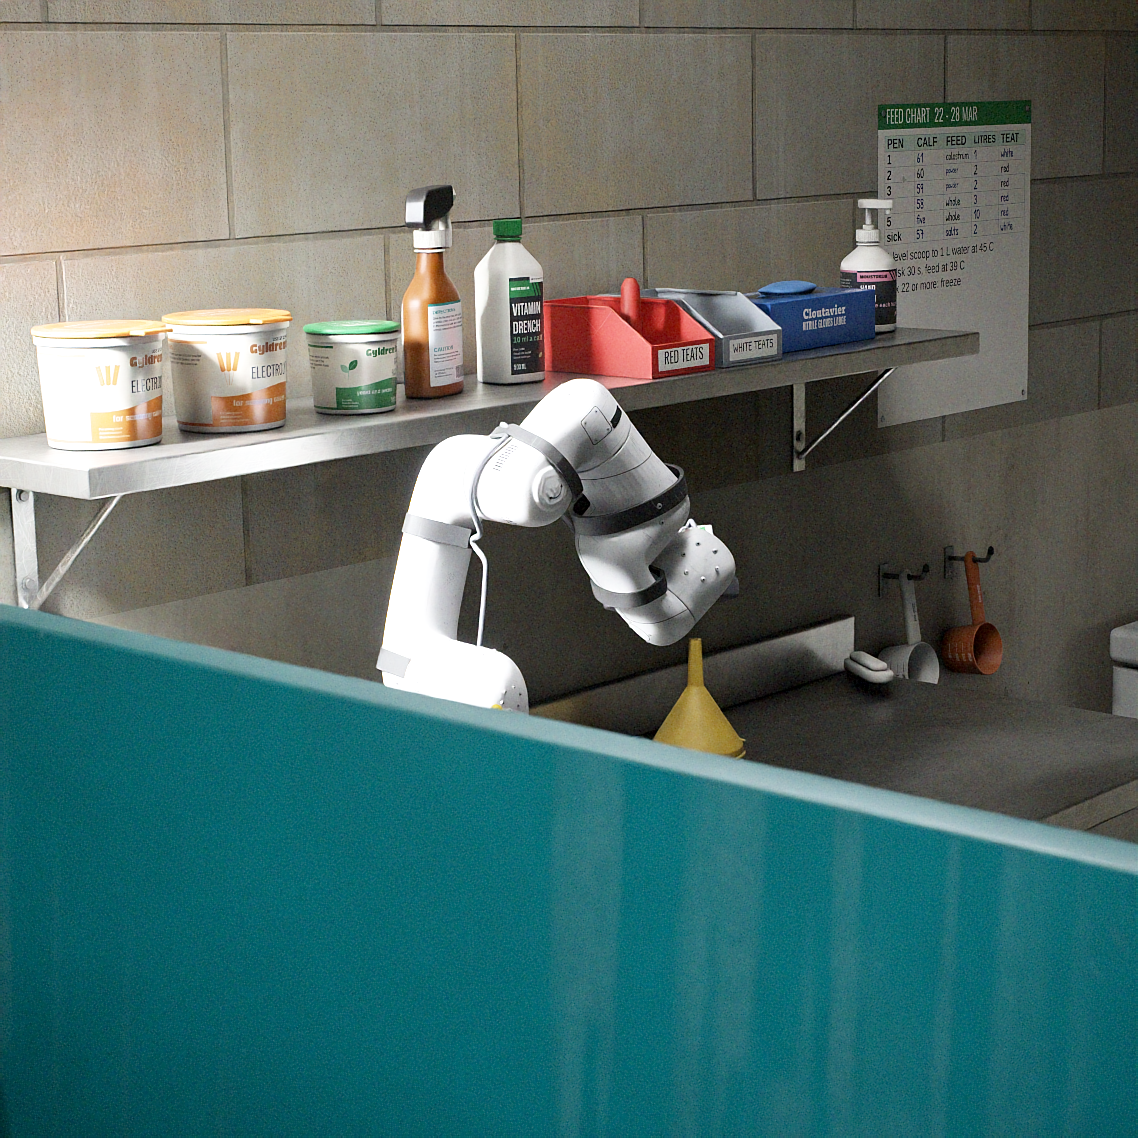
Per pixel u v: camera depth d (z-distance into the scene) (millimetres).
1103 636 4066
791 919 432
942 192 3570
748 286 3263
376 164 2745
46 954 588
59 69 2419
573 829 466
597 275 3039
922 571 3518
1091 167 3869
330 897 516
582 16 2966
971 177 3620
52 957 586
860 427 3488
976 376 3693
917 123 3505
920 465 3611
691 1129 451
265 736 527
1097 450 3983
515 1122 482
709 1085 447
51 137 2422
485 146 2869
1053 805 2826
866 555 3536
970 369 3679
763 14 3221
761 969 437
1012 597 3842
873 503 3534
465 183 2852
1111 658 3931
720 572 2425
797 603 3425
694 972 448
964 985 408
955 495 3689
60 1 2411
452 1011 493
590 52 2983
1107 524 4034
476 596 2945
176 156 2538
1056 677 3969
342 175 2710
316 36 2659
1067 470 3921
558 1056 473
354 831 509
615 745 465
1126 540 4086
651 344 2933
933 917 411
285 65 2632
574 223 2997
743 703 3329
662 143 3101
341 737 510
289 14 2628
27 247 2416
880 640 3586
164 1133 560
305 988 523
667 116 3102
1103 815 2882
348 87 2701
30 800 588
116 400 2305
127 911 564
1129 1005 387
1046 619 3925
